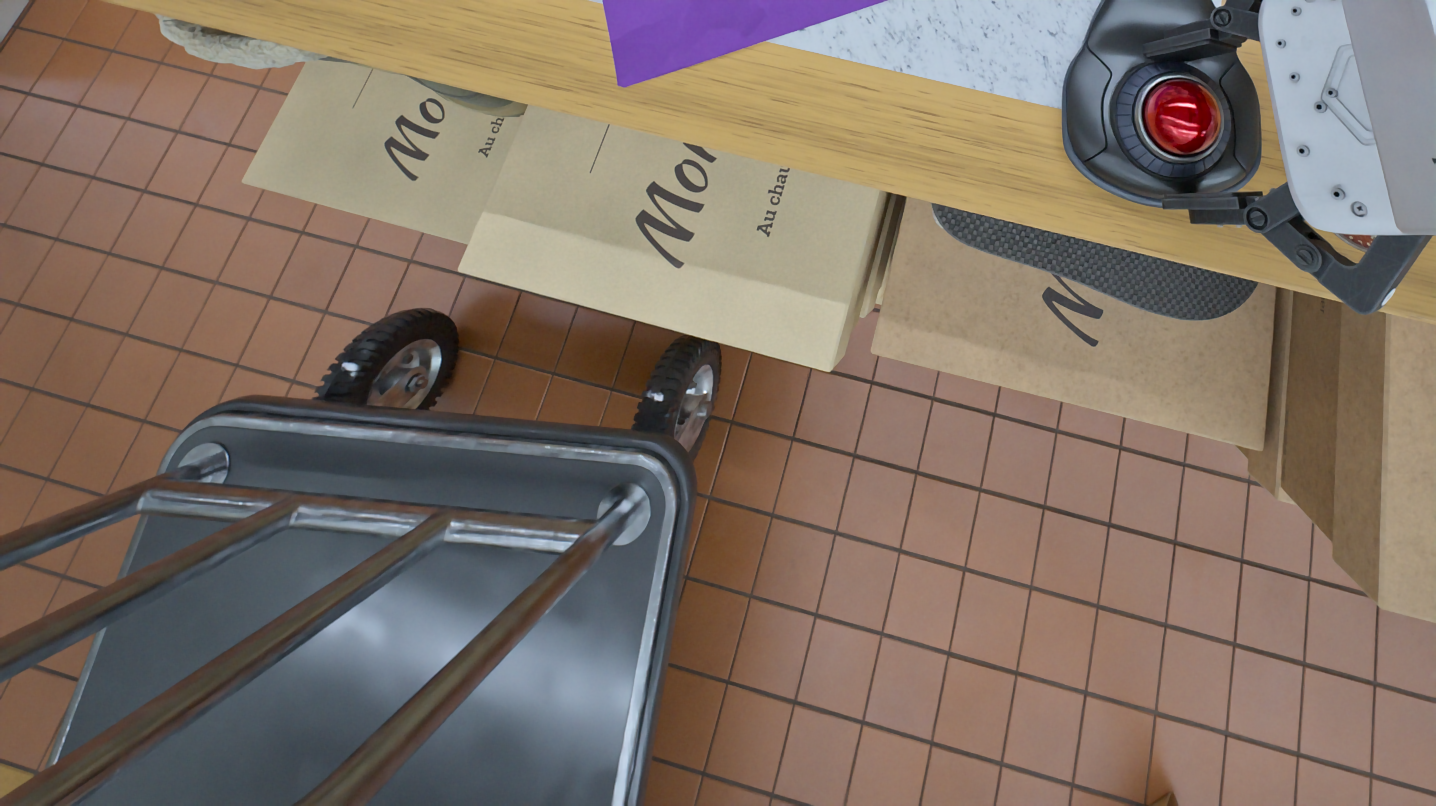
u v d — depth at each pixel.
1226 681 0.901
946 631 0.918
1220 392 0.468
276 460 0.728
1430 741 0.883
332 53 0.347
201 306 1.038
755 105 0.339
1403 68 0.155
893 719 0.889
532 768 0.652
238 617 0.687
